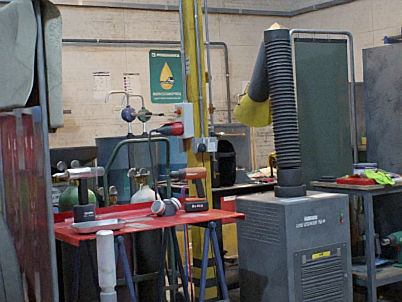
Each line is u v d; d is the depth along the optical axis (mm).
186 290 3662
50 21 2784
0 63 3113
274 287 3666
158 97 7205
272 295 3687
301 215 3602
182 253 5876
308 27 7928
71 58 6671
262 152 7979
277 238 3613
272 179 4346
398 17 6761
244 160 6375
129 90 7015
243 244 3894
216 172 4107
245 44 7838
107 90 6879
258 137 7945
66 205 3437
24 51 2757
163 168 6428
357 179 3912
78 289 3446
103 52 6858
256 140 7929
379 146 4371
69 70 6661
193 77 3800
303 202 3611
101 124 6851
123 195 6014
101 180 6116
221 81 7653
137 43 7073
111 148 6014
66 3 6587
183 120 3778
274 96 3864
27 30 2754
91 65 6788
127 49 7006
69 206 3431
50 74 2787
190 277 4212
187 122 3776
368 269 3835
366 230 3828
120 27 6963
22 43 2767
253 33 7900
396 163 4258
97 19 6823
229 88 7605
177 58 7332
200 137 3827
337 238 3747
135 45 7056
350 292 3804
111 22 6908
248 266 3866
